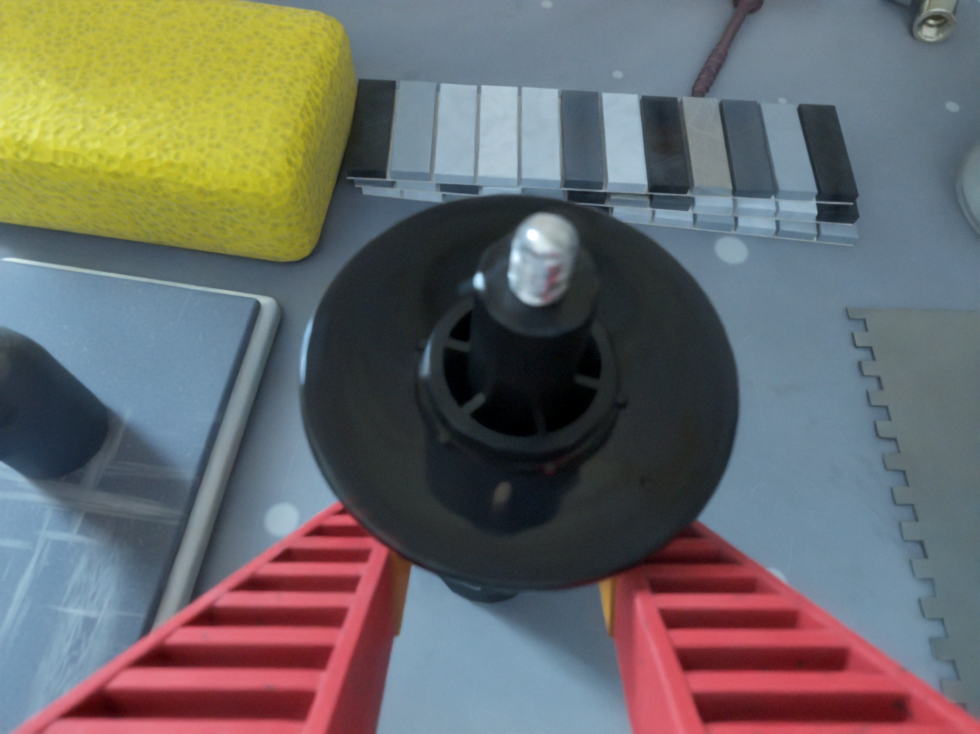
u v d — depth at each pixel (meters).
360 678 0.096
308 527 0.128
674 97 0.302
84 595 0.201
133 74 0.245
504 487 0.113
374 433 0.114
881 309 0.279
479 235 0.132
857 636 0.095
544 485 0.113
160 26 0.257
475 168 0.285
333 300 0.123
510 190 0.283
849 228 0.291
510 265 0.098
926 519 0.242
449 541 0.106
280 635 0.096
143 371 0.233
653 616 0.100
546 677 0.215
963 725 0.079
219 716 0.088
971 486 0.248
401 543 0.105
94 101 0.239
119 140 0.233
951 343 0.274
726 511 0.241
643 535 0.107
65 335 0.237
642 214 0.289
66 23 0.255
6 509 0.211
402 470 0.111
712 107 0.300
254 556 0.225
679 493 0.111
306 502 0.234
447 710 0.209
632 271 0.130
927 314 0.279
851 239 0.291
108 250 0.273
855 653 0.093
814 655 0.095
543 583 0.103
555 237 0.087
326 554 0.122
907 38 0.355
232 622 0.105
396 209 0.290
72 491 0.214
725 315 0.276
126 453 0.220
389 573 0.120
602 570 0.104
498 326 0.095
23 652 0.194
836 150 0.293
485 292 0.095
